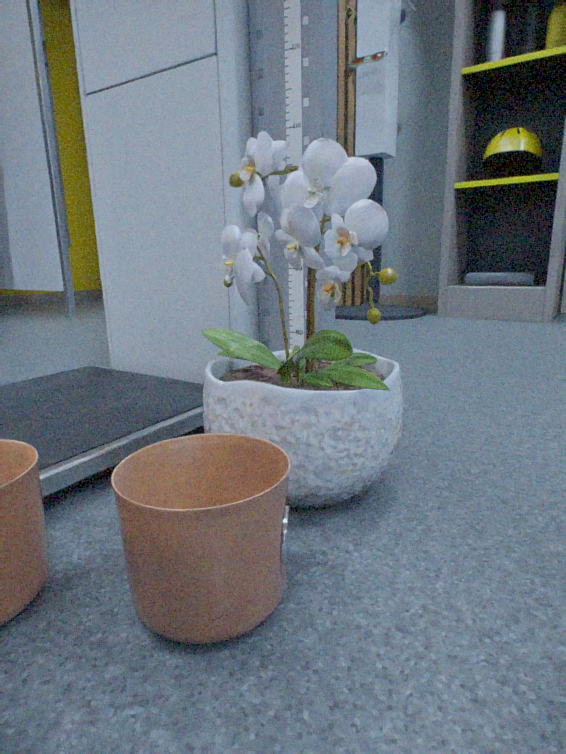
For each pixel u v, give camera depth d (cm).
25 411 64.3
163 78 71.3
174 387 74.8
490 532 42.2
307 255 38.9
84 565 38.8
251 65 69.5
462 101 171.9
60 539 42.5
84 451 50.5
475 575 36.6
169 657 29.7
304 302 73.4
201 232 73.8
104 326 181.7
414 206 215.5
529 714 25.5
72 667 29.1
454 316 183.9
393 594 34.7
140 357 88.0
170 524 27.1
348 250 36.8
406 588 35.3
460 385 89.6
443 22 193.6
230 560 28.2
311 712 25.9
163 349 84.1
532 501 47.3
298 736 24.6
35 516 33.5
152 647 30.5
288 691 27.2
